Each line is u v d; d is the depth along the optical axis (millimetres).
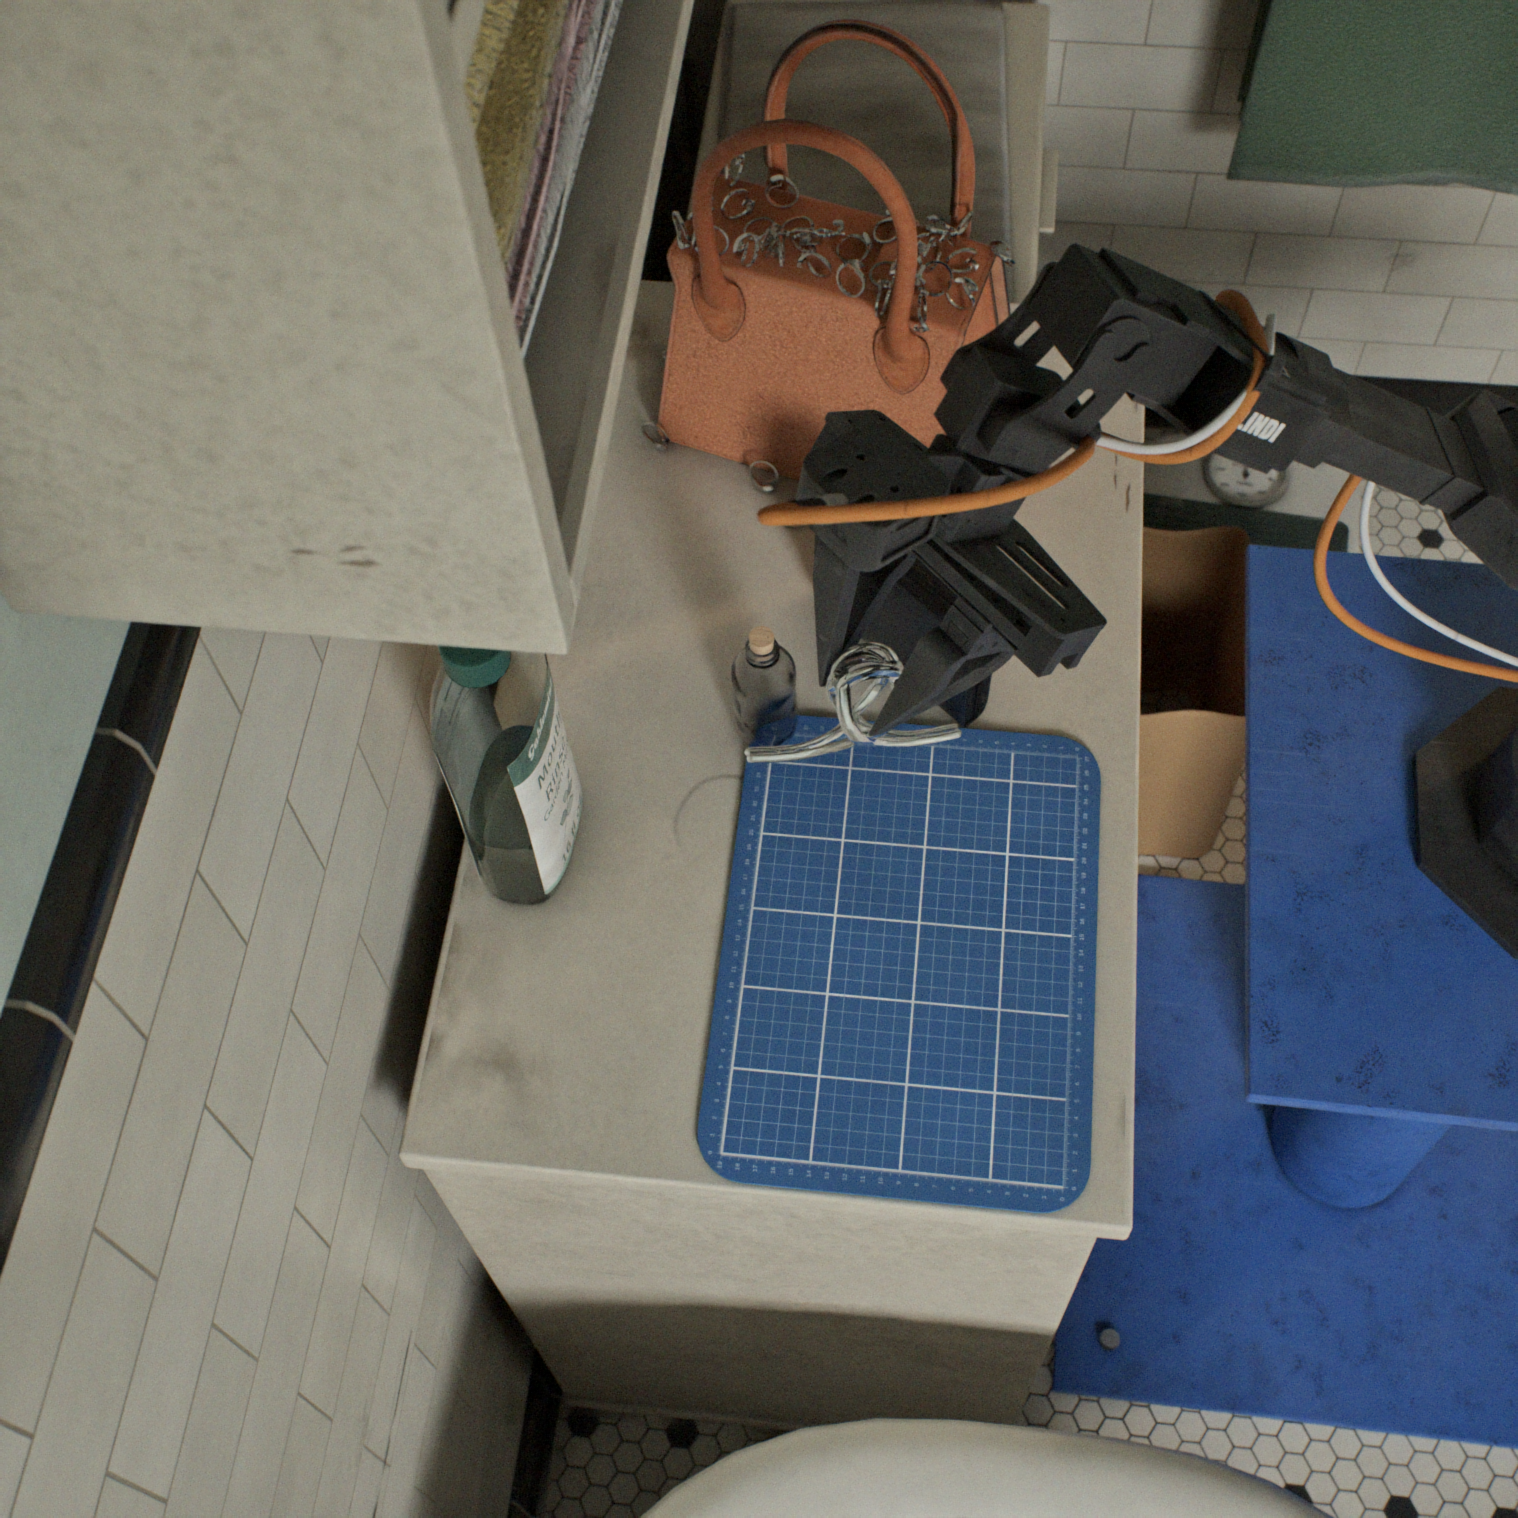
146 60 411
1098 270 736
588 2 675
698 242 1104
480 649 939
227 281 470
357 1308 1097
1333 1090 1176
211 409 515
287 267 463
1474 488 862
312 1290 1008
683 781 1155
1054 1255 1111
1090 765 1148
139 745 698
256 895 874
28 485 557
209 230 454
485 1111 1055
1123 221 2032
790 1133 1039
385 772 1068
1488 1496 1682
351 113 417
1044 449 756
